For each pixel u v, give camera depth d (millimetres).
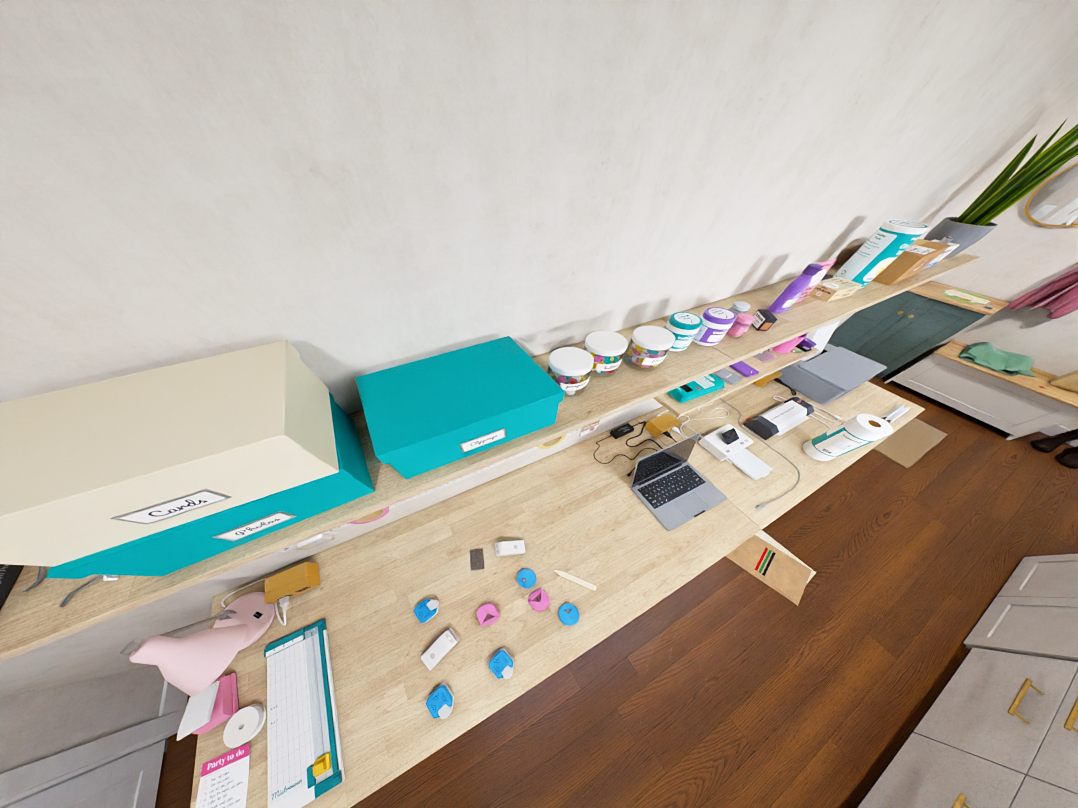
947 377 2257
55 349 296
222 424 271
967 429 2207
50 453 249
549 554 998
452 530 1060
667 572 952
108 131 213
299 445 281
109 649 889
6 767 781
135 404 291
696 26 321
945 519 1723
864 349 2612
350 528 971
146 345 329
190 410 284
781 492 1142
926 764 971
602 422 1262
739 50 360
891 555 1590
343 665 796
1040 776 807
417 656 809
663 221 530
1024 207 1859
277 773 652
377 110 267
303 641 825
